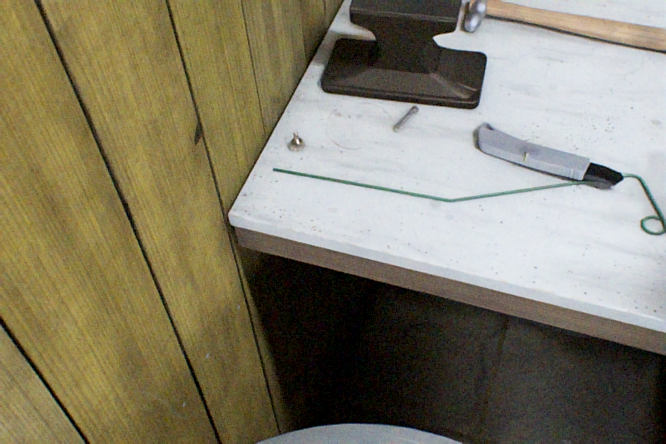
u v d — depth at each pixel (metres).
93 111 0.628
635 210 0.900
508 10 1.109
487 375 1.812
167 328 0.851
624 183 0.926
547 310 0.872
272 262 1.139
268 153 0.987
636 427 1.722
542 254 0.868
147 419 0.858
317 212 0.922
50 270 0.623
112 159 0.669
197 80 0.784
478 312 1.918
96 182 0.656
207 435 1.049
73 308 0.667
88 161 0.638
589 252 0.866
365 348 1.870
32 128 0.565
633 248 0.867
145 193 0.736
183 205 0.817
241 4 0.852
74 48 0.589
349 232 0.900
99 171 0.656
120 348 0.761
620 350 1.838
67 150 0.609
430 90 1.020
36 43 0.550
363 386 1.808
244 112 0.915
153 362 0.838
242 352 1.104
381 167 0.962
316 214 0.920
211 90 0.819
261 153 0.988
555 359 1.829
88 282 0.679
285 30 0.986
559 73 1.052
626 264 0.854
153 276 0.800
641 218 0.892
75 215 0.638
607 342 1.852
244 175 0.959
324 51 1.107
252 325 1.126
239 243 0.979
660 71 1.042
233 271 0.998
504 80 1.049
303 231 0.905
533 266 0.858
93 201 0.658
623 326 0.849
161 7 0.692
